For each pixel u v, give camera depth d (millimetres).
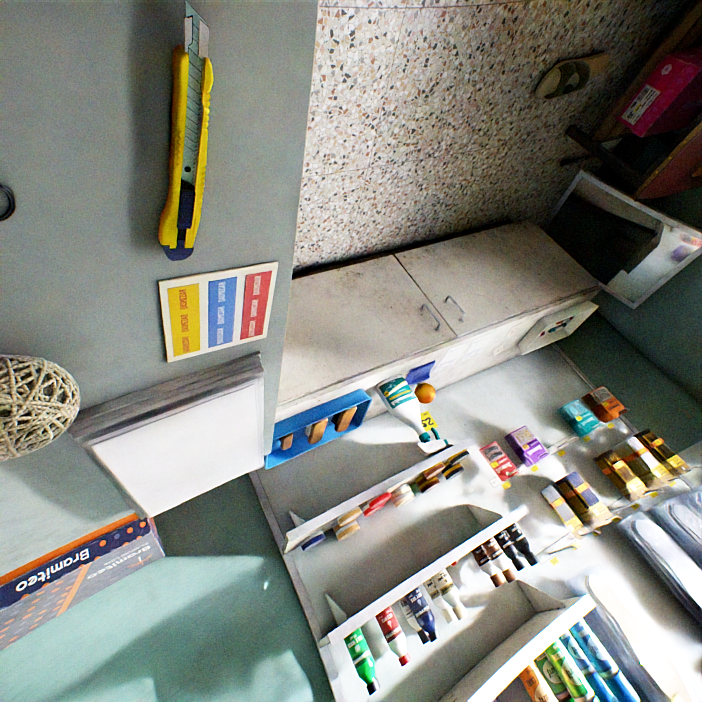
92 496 520
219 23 219
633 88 1595
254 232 326
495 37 1285
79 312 308
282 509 1440
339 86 1151
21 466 413
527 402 1888
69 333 318
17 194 236
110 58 211
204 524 1394
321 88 1131
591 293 1826
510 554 1434
